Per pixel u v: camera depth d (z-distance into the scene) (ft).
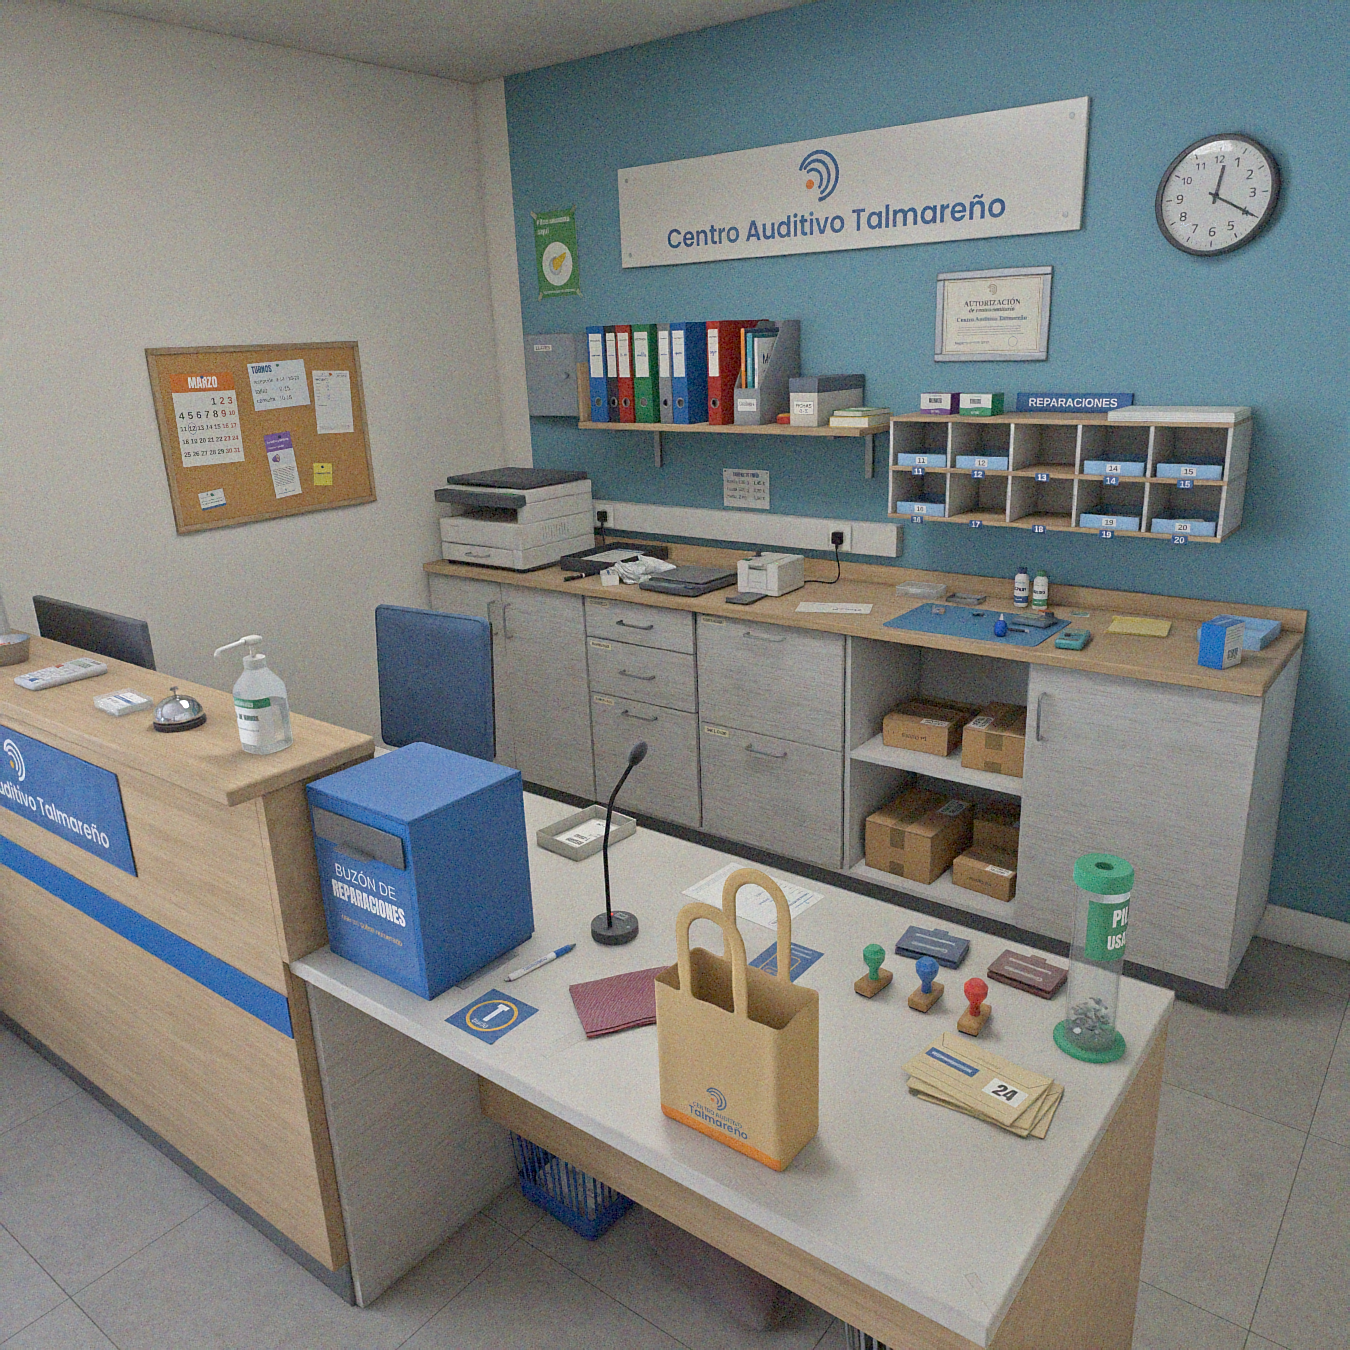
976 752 10.007
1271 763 8.947
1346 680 9.218
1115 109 9.166
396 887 5.338
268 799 5.543
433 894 5.334
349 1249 6.520
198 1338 6.465
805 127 10.878
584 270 13.036
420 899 5.271
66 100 9.819
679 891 6.403
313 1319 6.561
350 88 12.033
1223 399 9.235
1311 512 9.054
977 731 9.946
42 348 9.976
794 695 10.753
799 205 11.056
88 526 10.539
